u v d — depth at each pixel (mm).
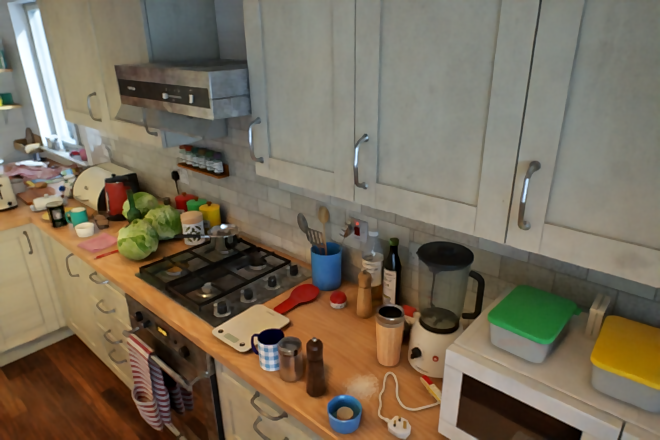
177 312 1632
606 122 787
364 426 1146
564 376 924
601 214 835
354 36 1074
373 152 1138
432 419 1164
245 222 2199
